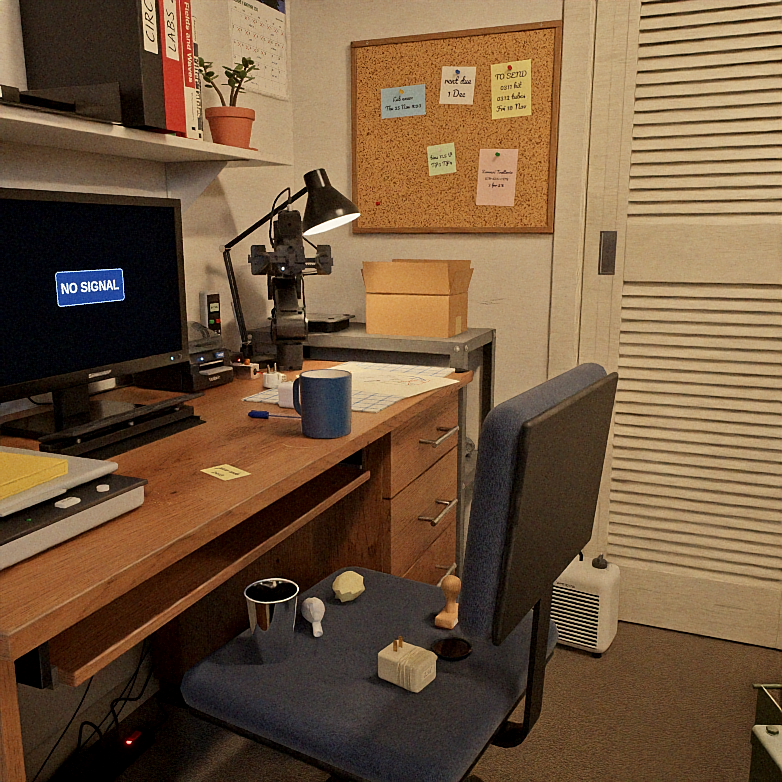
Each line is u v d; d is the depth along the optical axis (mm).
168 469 1038
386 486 1447
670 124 1875
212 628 1672
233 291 1840
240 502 912
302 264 1609
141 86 1247
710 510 1994
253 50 1994
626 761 1580
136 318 1324
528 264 2023
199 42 1791
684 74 1837
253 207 2050
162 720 1685
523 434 799
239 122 1693
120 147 1421
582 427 978
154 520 854
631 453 2046
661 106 1863
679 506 2021
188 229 1804
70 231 1180
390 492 1447
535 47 1907
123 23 1240
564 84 1898
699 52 1828
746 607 2001
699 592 2040
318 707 1006
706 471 1985
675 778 1532
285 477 1007
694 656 1971
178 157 1604
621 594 2121
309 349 2303
